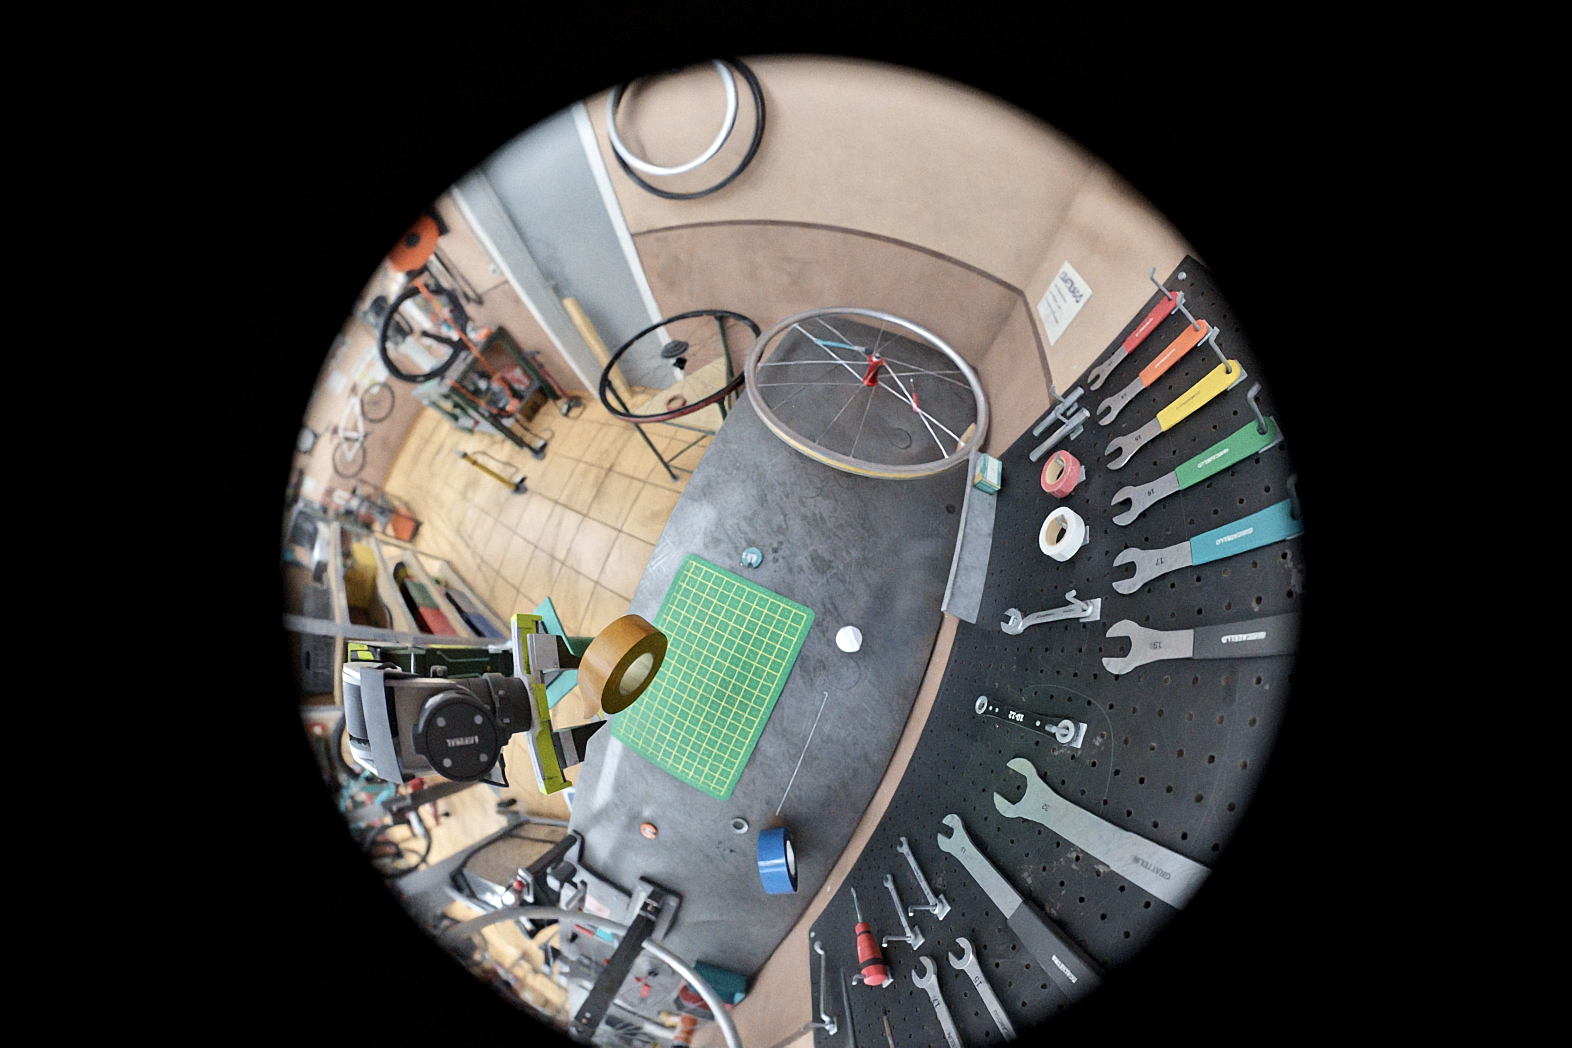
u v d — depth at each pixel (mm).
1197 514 85
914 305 650
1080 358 252
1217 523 66
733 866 447
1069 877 82
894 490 623
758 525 606
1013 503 402
